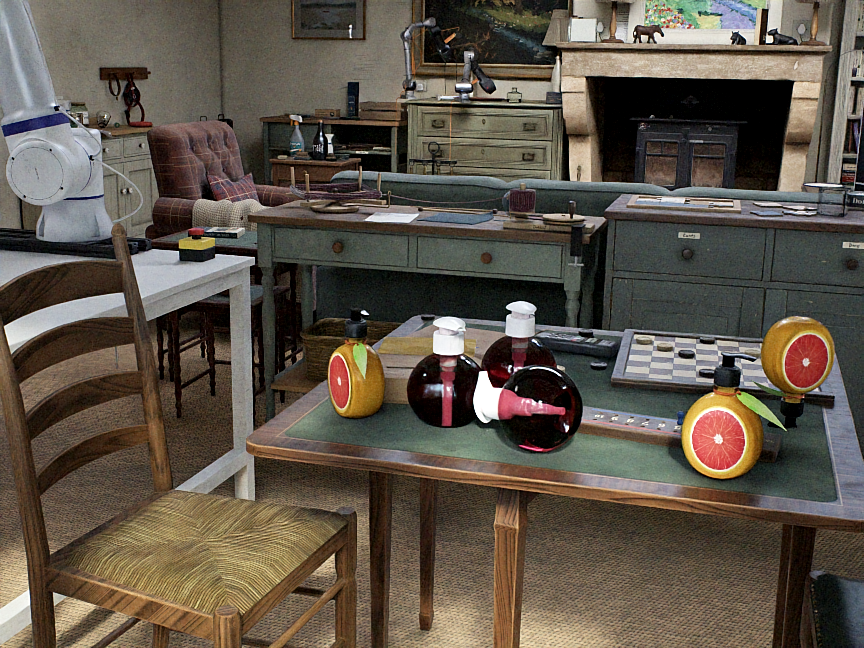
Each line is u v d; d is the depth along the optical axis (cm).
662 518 309.1
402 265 343.9
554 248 328.6
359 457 150.7
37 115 259.7
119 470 337.6
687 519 308.7
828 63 757.5
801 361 160.9
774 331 161.8
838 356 309.8
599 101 777.3
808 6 702.0
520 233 328.2
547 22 804.2
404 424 164.4
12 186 261.9
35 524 176.7
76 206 282.1
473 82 800.7
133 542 184.5
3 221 645.1
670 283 318.6
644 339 209.8
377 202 356.4
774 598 263.8
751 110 778.4
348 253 348.3
